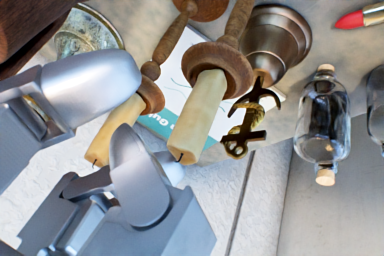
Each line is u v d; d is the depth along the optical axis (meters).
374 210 0.497
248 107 0.236
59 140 0.113
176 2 0.283
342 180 0.579
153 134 0.513
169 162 0.140
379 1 0.234
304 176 0.661
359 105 0.318
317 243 0.540
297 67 0.306
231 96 0.161
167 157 0.142
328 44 0.275
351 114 0.331
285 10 0.258
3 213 0.351
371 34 0.256
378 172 0.532
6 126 0.096
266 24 0.261
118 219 0.086
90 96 0.105
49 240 0.120
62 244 0.120
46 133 0.116
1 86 0.103
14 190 0.365
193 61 0.154
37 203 0.375
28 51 0.226
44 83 0.100
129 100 0.186
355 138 0.616
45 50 0.420
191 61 0.156
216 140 0.444
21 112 0.106
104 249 0.077
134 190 0.088
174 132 0.132
